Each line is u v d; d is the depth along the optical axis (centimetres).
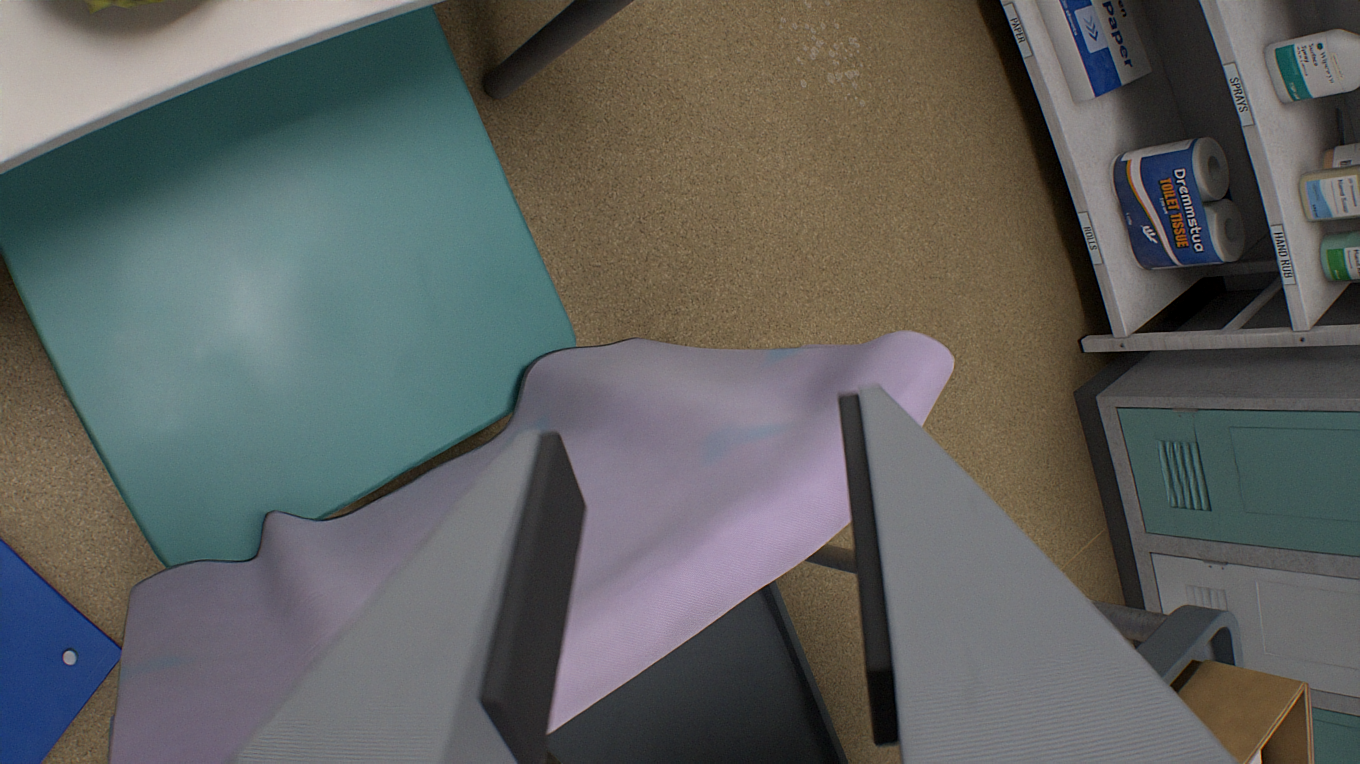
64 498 100.4
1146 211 159.5
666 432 58.4
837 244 150.6
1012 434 167.4
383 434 74.8
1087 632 6.1
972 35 166.1
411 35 76.1
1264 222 171.6
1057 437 173.1
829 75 150.9
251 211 70.3
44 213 62.7
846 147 151.9
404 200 75.8
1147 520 165.5
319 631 48.3
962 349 162.1
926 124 159.9
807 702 133.4
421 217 76.5
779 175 146.0
